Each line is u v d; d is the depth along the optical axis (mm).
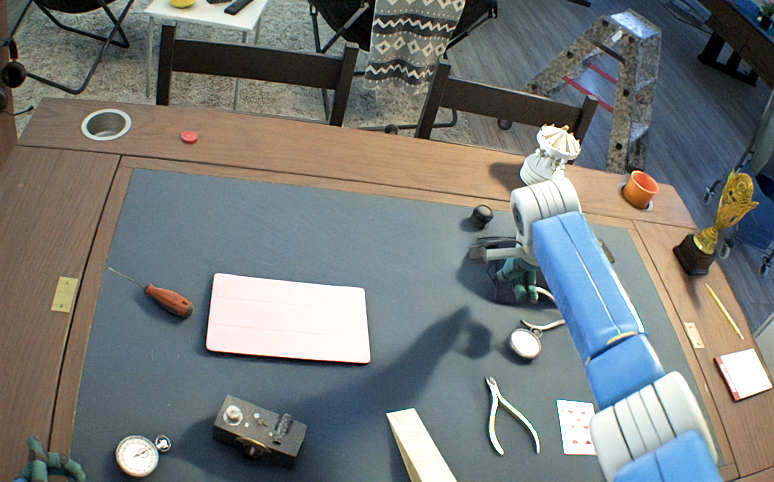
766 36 3935
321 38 2970
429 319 860
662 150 3252
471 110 1307
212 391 681
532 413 786
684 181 3064
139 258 788
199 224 866
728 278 2518
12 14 2527
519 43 3740
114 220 821
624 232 1161
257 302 783
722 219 1068
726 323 1049
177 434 626
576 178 1253
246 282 801
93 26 2562
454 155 1179
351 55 1175
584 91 2527
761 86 5532
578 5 4937
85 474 524
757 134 2531
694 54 5215
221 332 732
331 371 752
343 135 1125
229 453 631
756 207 2454
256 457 614
